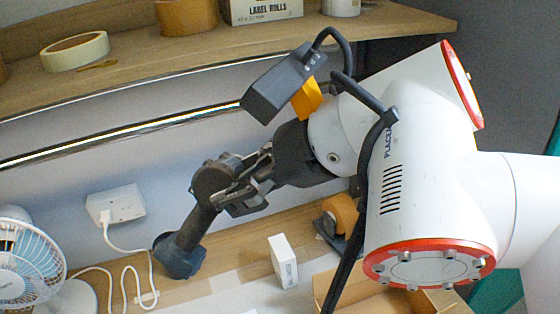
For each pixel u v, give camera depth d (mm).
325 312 236
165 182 665
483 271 166
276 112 247
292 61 292
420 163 179
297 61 297
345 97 275
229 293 643
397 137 202
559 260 140
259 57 385
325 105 290
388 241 159
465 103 214
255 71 634
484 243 148
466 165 175
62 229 594
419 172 175
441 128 194
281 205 857
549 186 160
